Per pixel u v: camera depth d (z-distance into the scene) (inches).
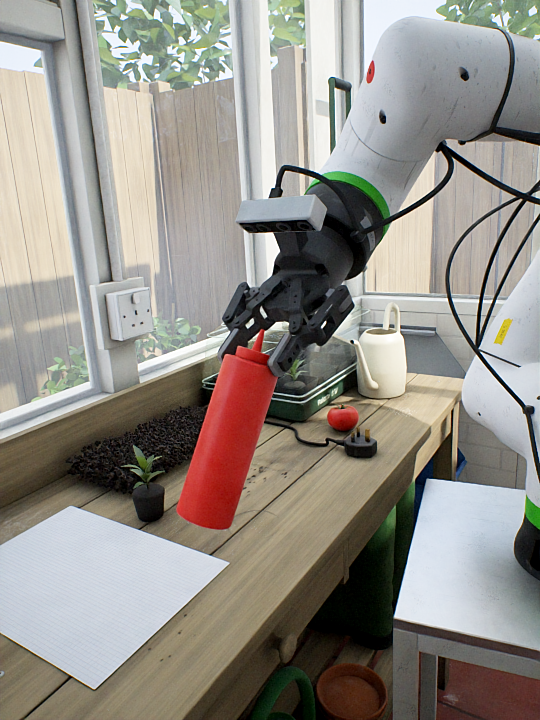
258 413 20.21
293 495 32.63
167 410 44.59
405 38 20.02
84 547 28.62
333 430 41.61
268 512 30.97
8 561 27.83
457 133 22.33
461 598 27.77
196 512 19.95
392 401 46.88
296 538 28.41
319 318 20.19
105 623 23.21
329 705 45.72
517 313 33.01
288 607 24.53
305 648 53.01
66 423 36.40
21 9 33.11
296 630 27.50
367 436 37.08
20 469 33.86
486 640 25.26
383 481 33.70
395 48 20.19
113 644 22.05
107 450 35.89
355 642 53.21
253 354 20.24
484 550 31.40
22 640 22.55
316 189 23.63
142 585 25.44
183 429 40.29
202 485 19.97
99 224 39.45
